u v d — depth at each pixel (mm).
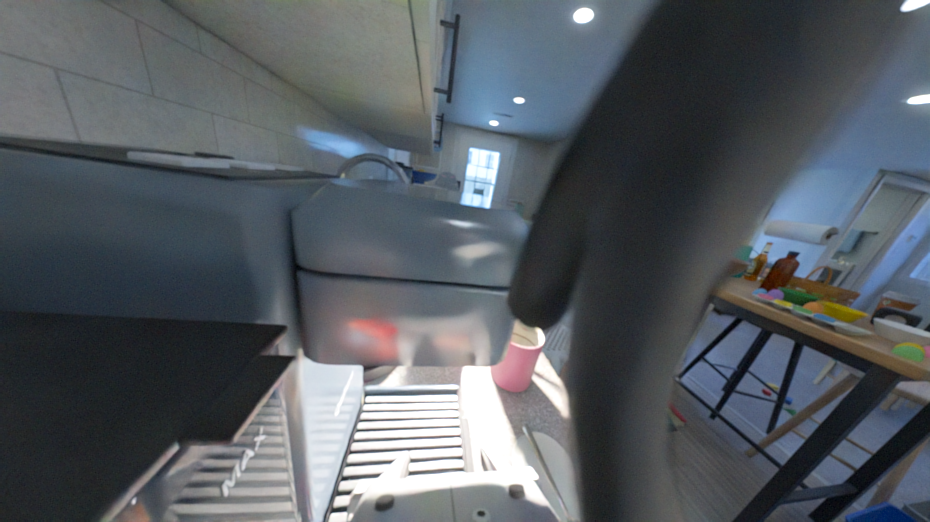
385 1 210
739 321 1480
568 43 1306
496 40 1382
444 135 3580
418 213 101
